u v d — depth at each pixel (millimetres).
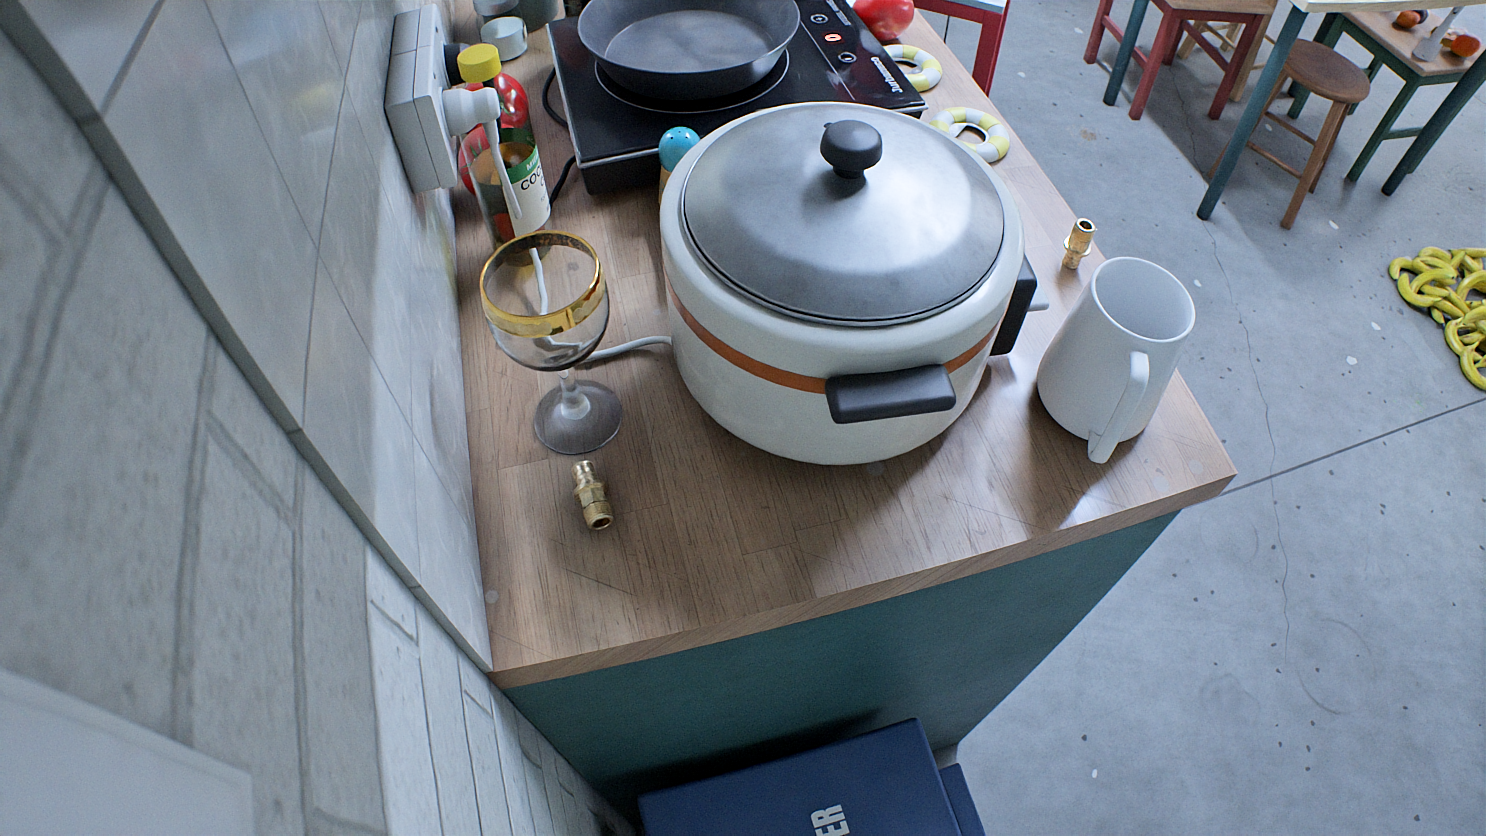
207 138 241
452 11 1022
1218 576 1553
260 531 257
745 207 531
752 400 568
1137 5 2146
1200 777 1326
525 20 985
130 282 195
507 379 688
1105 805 1310
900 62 959
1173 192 2221
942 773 889
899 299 502
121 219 193
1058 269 764
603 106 808
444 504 523
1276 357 1880
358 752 293
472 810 425
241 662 220
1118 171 2262
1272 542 1593
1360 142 2456
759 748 960
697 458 646
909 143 568
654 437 656
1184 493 634
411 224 580
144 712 163
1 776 114
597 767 849
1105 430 584
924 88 919
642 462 644
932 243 515
